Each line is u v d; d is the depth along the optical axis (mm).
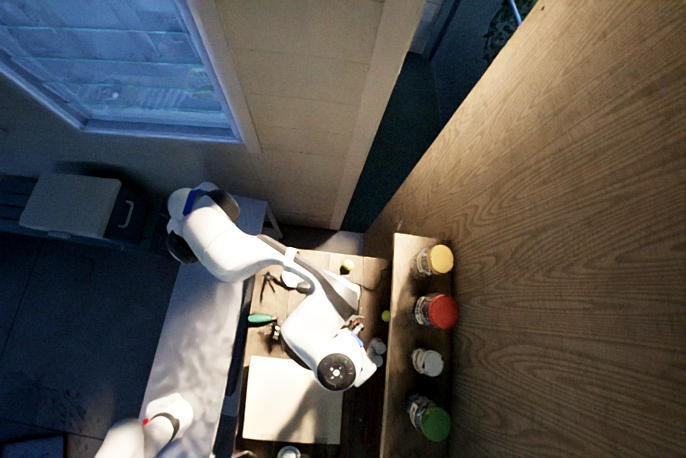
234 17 477
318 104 734
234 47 546
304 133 881
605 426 225
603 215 261
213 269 467
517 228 409
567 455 257
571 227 303
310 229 2011
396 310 582
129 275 1756
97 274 1727
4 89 683
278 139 924
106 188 1148
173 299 1079
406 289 598
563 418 272
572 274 294
